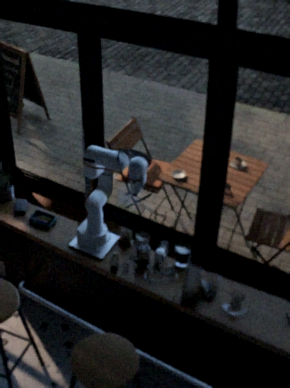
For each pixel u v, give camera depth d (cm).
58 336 337.4
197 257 245.0
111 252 256.8
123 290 296.3
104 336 248.6
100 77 241.1
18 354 328.6
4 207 298.5
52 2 240.4
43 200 299.7
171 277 236.7
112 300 310.8
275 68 179.9
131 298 295.0
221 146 210.6
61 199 298.5
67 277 332.1
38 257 344.3
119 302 307.0
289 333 197.6
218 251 236.9
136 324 305.4
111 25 222.0
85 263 255.1
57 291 347.7
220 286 227.0
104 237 257.5
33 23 252.4
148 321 296.3
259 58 182.8
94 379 227.9
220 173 216.6
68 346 329.3
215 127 208.8
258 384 253.2
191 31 197.2
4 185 298.7
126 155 229.3
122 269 245.9
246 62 187.1
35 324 348.7
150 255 251.2
